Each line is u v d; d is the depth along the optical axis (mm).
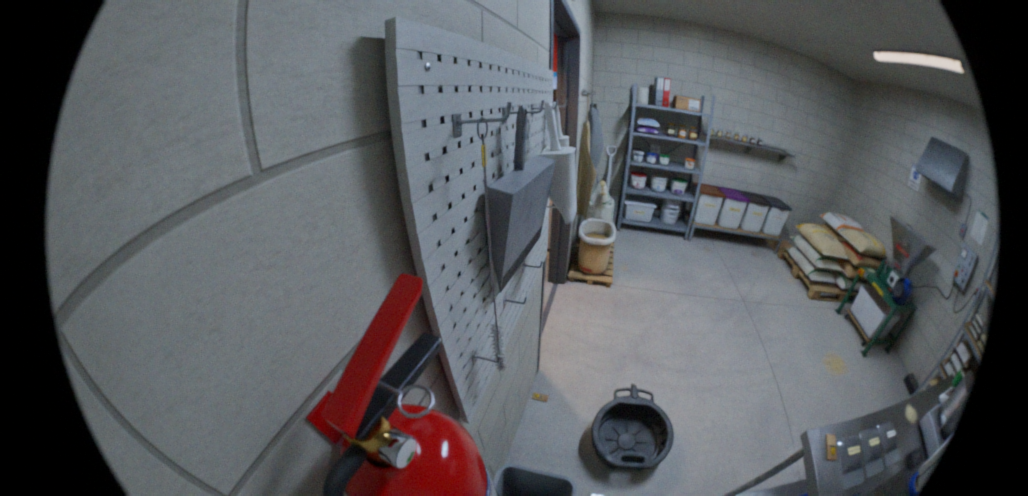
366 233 262
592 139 2602
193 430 67
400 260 322
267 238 155
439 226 346
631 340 1924
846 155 2243
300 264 187
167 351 67
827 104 2123
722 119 2875
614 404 1320
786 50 2099
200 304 99
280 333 166
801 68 2106
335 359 225
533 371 1551
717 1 1653
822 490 219
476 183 433
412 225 300
